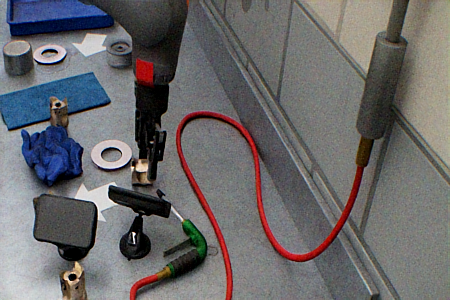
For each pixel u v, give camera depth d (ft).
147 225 3.895
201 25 5.553
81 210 3.465
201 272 3.615
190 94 5.041
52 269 3.610
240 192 4.148
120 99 4.965
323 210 3.490
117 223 3.903
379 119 2.683
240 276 3.598
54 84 5.045
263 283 3.562
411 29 2.542
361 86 3.023
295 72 3.794
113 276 3.579
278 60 4.040
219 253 3.730
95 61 5.417
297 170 3.785
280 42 3.970
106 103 4.918
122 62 5.314
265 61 4.273
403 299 2.868
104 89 5.074
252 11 4.406
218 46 5.113
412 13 2.520
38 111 4.762
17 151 4.437
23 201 4.041
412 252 2.748
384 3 2.718
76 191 4.123
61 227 3.471
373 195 3.042
